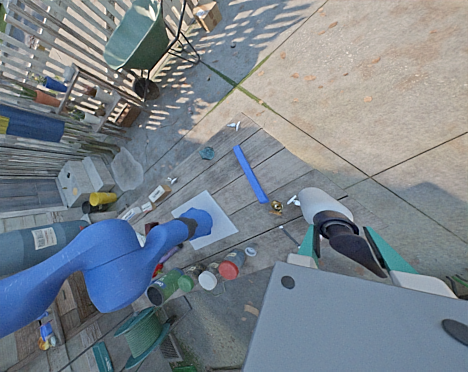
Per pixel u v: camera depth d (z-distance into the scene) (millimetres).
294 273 66
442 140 859
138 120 2176
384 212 961
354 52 1056
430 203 873
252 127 551
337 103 1092
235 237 569
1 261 1266
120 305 265
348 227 98
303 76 1200
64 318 1283
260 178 532
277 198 504
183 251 684
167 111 1904
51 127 1838
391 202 947
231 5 1523
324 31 1140
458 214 825
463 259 813
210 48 1627
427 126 887
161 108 1958
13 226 1802
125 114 2096
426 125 889
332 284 57
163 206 752
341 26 1095
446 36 864
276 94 1292
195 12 1544
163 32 1314
